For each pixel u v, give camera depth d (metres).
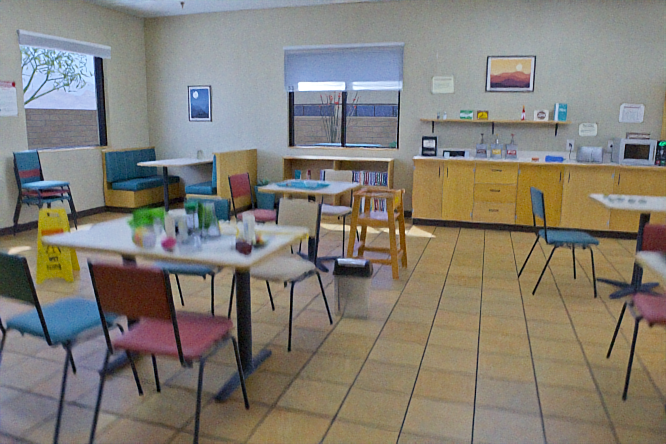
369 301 3.511
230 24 7.506
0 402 2.343
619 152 5.816
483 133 6.512
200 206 2.749
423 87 6.836
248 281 2.557
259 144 7.716
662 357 2.878
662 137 5.988
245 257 2.208
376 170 7.222
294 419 2.279
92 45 6.863
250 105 7.645
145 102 8.142
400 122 7.015
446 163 6.364
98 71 7.255
